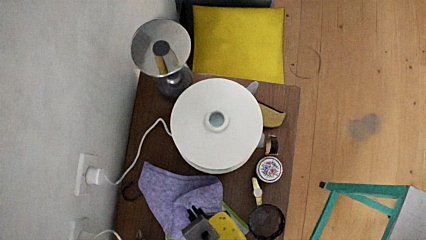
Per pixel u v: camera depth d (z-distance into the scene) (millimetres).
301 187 1681
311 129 1725
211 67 1259
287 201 851
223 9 1306
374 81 1764
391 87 1759
